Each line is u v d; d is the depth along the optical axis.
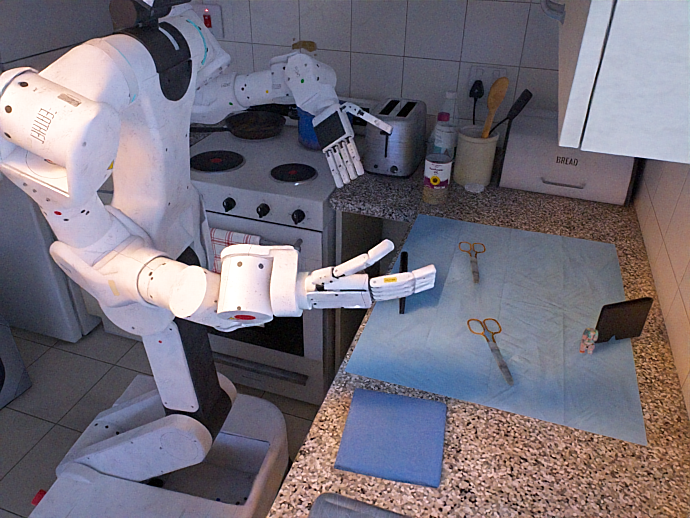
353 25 1.953
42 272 2.168
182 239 1.127
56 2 1.942
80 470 1.406
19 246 2.134
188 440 1.269
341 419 0.918
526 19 1.767
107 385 2.197
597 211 1.577
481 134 1.722
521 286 1.252
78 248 0.899
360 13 1.925
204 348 1.270
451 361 1.039
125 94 0.794
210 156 1.862
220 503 1.357
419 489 0.808
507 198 1.641
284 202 1.643
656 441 0.887
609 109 0.486
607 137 0.498
